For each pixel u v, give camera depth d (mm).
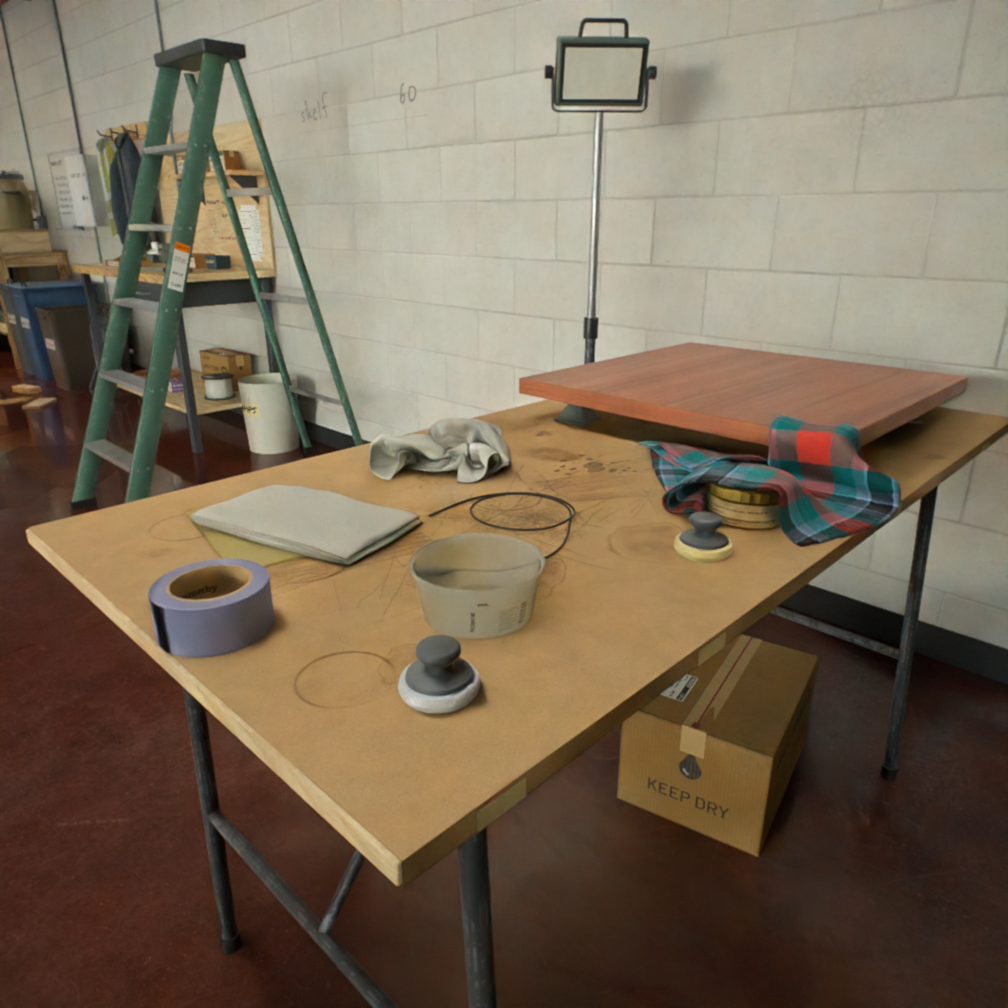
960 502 1977
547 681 636
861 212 1967
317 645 690
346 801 506
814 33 1938
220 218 4272
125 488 3464
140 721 1867
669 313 2438
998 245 1779
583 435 1346
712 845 1496
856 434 1051
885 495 996
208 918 1343
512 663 661
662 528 946
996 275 1797
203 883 1413
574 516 984
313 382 4059
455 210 2992
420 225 3157
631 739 1548
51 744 1786
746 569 836
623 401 1262
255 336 4374
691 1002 1198
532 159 2665
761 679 1613
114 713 1897
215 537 918
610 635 705
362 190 3363
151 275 3701
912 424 1413
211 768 1136
